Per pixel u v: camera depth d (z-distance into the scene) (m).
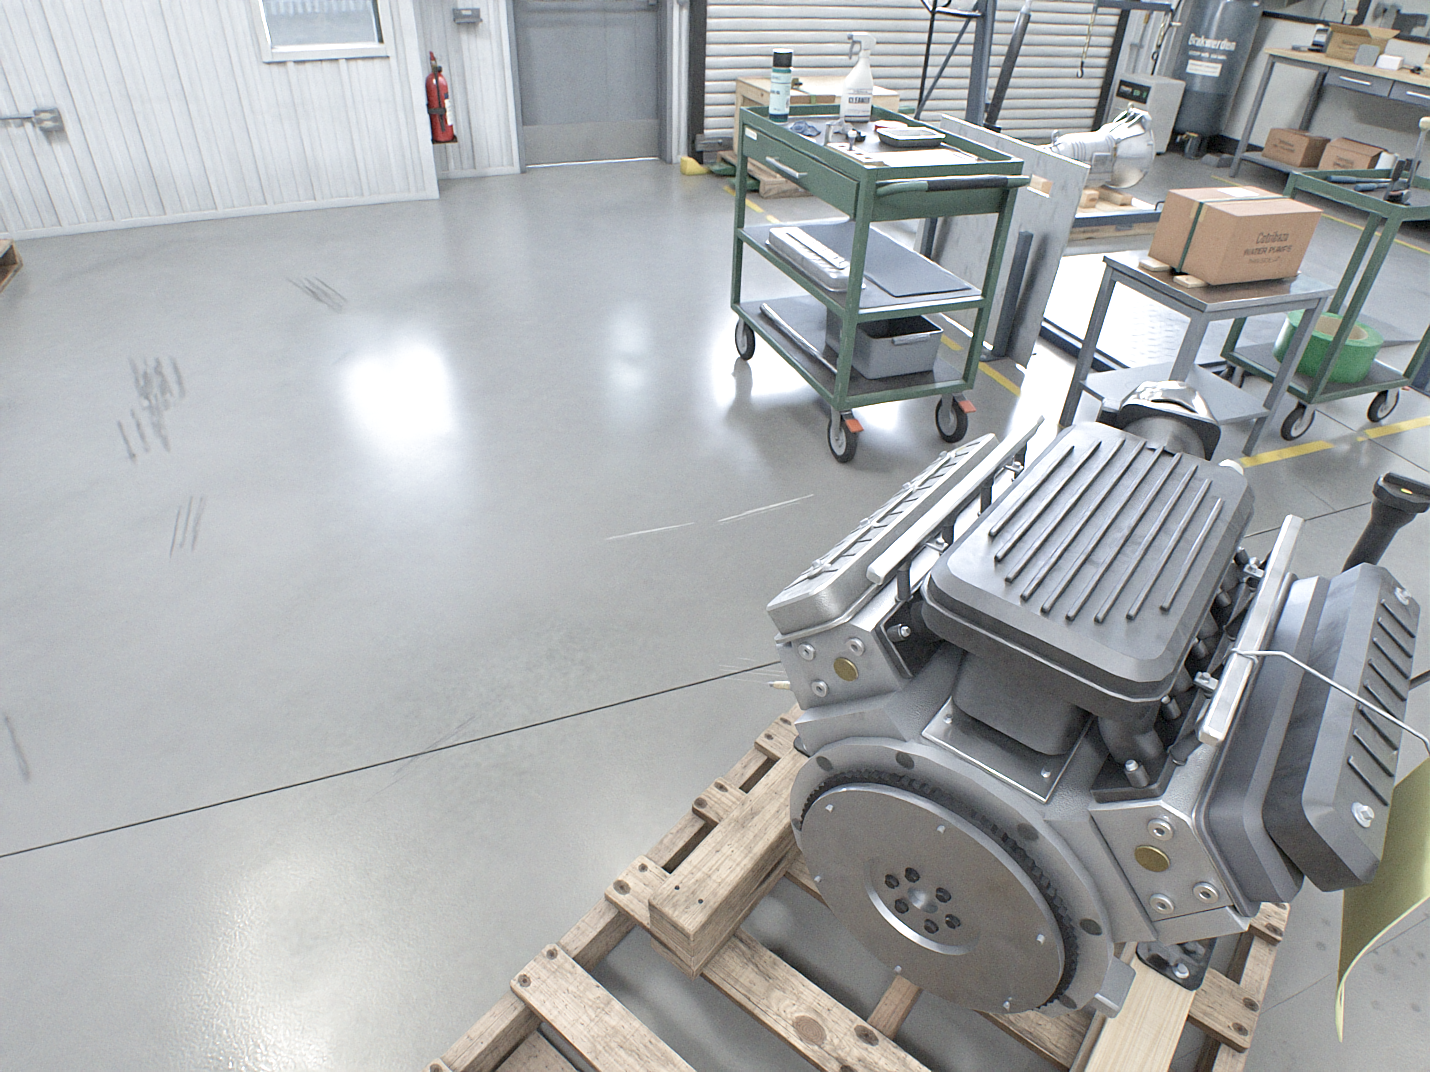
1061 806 0.847
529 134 5.474
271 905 1.446
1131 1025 1.055
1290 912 1.486
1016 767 0.889
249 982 1.337
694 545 2.317
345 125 4.567
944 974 0.998
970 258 3.467
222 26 4.097
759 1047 1.292
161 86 4.149
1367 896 0.791
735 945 1.288
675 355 3.283
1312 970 1.398
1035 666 0.798
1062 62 6.307
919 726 0.937
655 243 4.370
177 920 1.414
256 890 1.467
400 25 4.387
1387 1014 1.335
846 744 0.965
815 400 3.020
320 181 4.681
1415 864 0.729
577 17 5.173
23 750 1.682
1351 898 0.840
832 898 1.077
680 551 2.294
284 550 2.243
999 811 0.856
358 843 1.553
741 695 1.884
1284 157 5.896
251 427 2.758
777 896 1.499
